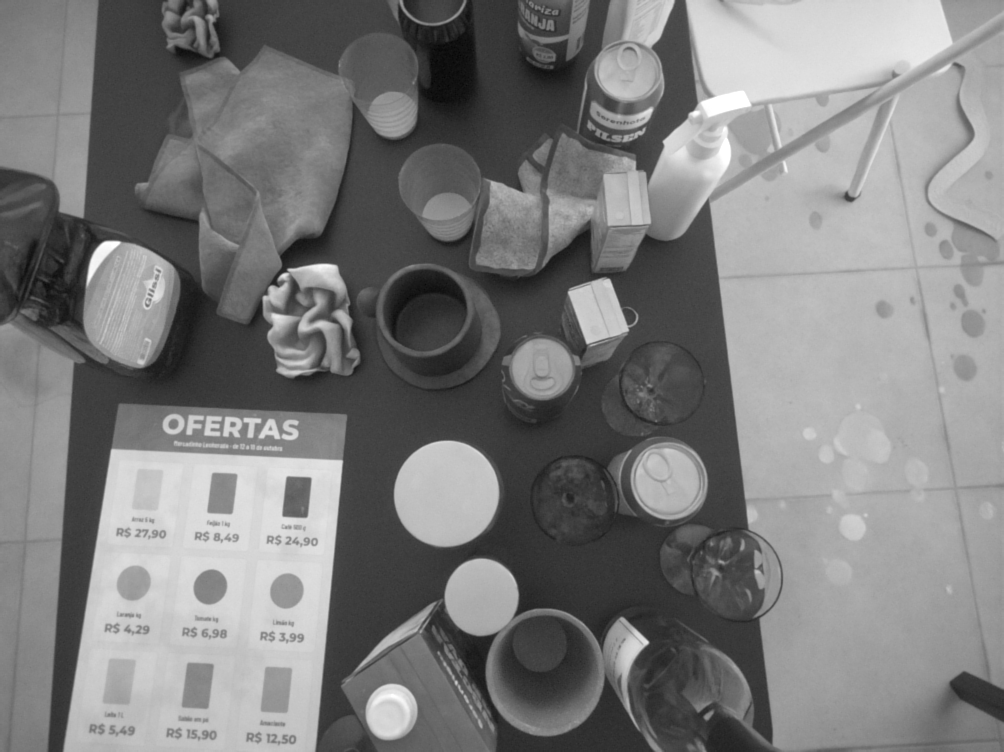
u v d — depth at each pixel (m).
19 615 1.304
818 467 1.353
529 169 0.663
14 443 1.367
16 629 1.299
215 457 0.625
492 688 0.491
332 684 0.588
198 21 0.682
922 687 1.275
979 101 1.490
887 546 1.324
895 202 1.460
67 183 1.473
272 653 0.593
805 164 1.477
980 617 1.298
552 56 0.665
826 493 1.343
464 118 0.690
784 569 1.316
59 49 1.535
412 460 0.495
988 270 1.430
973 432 1.365
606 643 0.560
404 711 0.419
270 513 0.616
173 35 0.692
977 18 1.544
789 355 1.397
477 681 0.510
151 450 0.627
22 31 1.544
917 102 1.504
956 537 1.327
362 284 0.657
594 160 0.627
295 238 0.637
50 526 1.336
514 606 0.451
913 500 1.340
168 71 0.701
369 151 0.683
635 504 0.504
